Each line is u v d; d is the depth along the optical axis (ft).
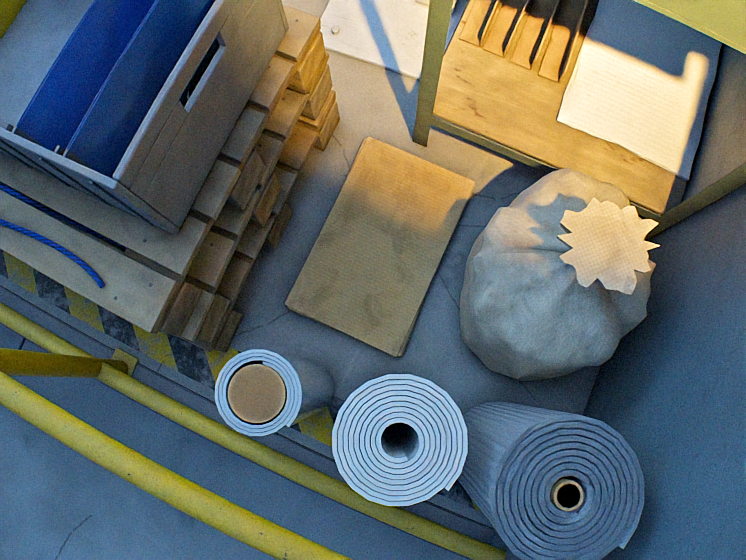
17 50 3.168
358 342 4.066
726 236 2.869
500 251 2.983
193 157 2.722
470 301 3.150
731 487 1.954
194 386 4.021
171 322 3.033
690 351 2.779
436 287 4.134
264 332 4.091
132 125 2.711
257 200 3.508
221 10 2.355
